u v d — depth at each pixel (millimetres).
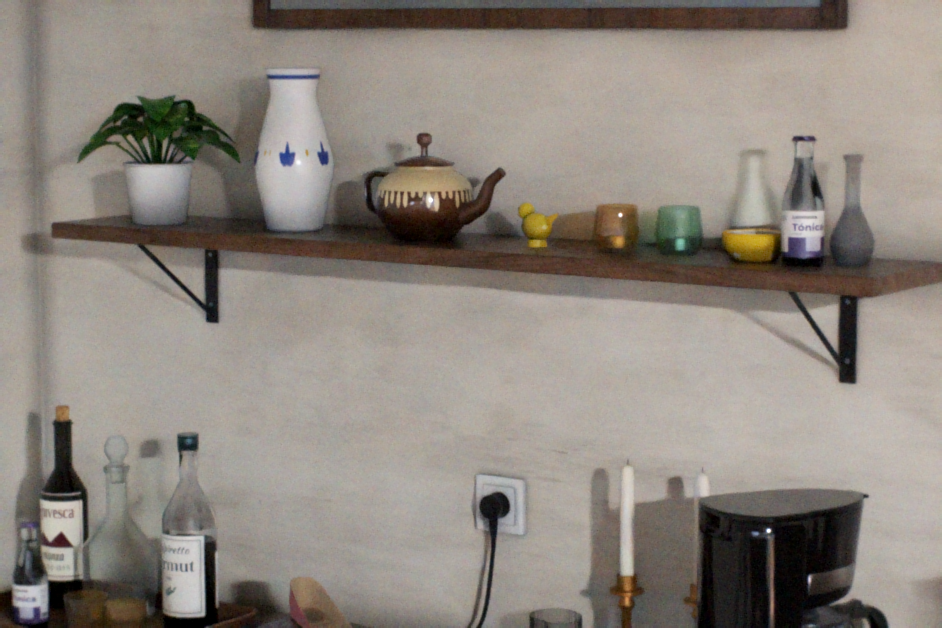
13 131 3968
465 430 3558
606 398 3408
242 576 3845
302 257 3705
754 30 3211
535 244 3291
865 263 3069
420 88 3541
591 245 3315
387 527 3662
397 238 3409
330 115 3644
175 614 3622
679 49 3280
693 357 3318
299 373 3732
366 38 3589
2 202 3959
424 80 3535
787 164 3203
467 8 3449
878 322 3149
